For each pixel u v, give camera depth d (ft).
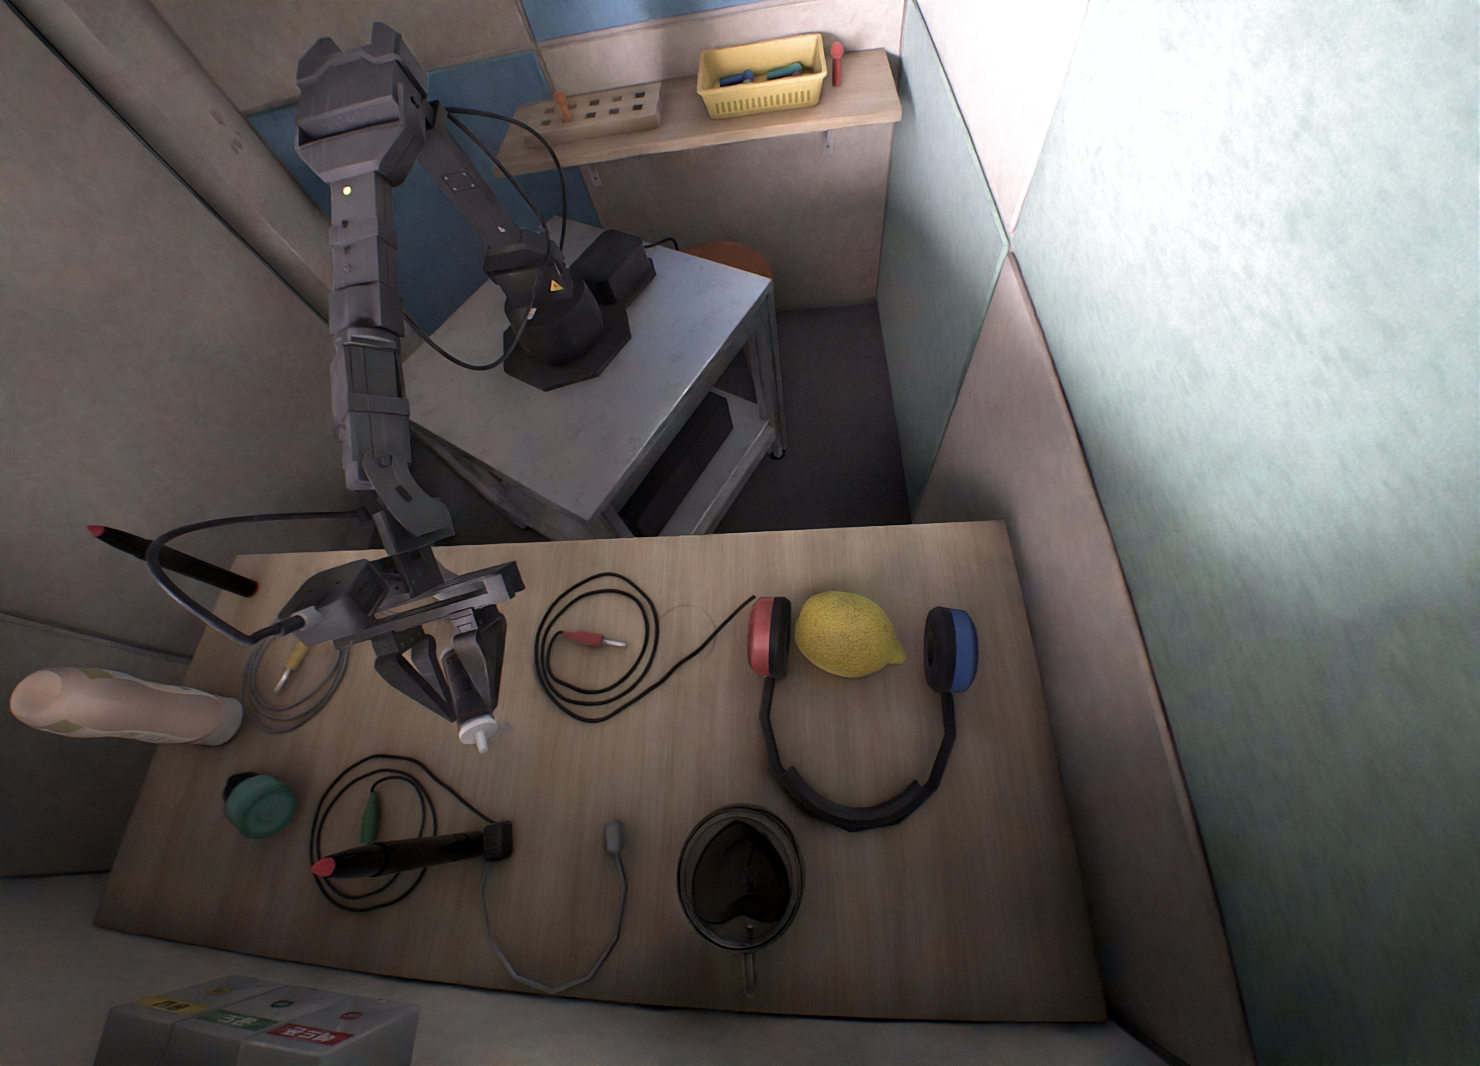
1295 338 0.730
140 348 2.914
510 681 1.807
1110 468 1.238
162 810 1.761
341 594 1.022
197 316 3.235
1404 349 0.580
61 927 1.572
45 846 2.201
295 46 2.979
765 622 1.532
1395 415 0.597
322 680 1.891
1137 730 1.165
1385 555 0.617
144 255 2.936
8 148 2.311
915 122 2.853
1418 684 0.578
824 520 3.840
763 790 1.550
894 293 3.797
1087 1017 1.210
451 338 2.887
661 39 2.994
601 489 2.295
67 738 2.333
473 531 4.227
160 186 3.016
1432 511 0.559
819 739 1.591
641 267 2.815
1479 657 0.512
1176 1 0.890
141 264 2.920
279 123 3.363
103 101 2.777
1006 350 1.830
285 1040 0.843
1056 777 1.455
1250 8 0.739
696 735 1.646
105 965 1.330
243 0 2.763
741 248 3.828
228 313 3.433
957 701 1.583
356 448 1.250
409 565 1.288
